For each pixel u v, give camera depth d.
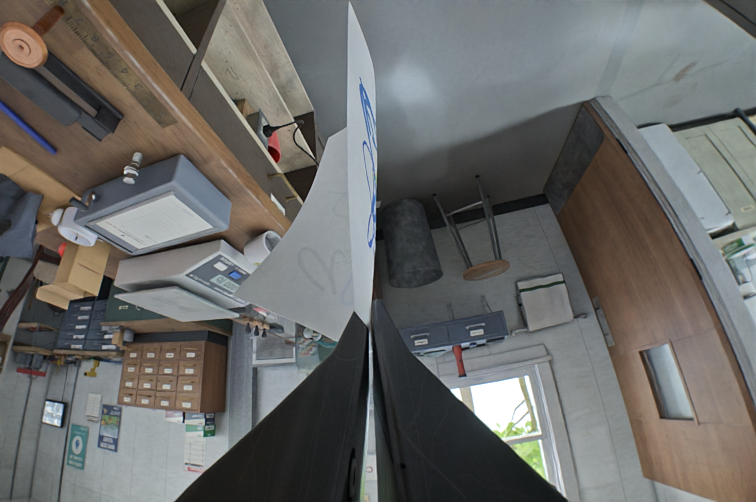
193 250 0.684
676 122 1.615
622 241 1.369
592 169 1.548
